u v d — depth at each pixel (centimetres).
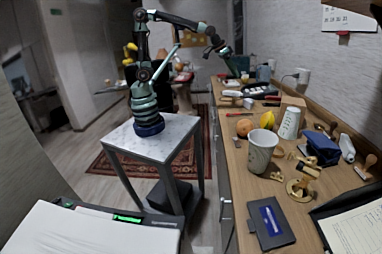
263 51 130.2
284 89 95.0
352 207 22.6
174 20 52.9
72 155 194.7
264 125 53.1
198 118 84.7
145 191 137.7
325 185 30.5
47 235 20.5
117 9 352.1
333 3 21.5
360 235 17.0
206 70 358.7
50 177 41.5
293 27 74.5
